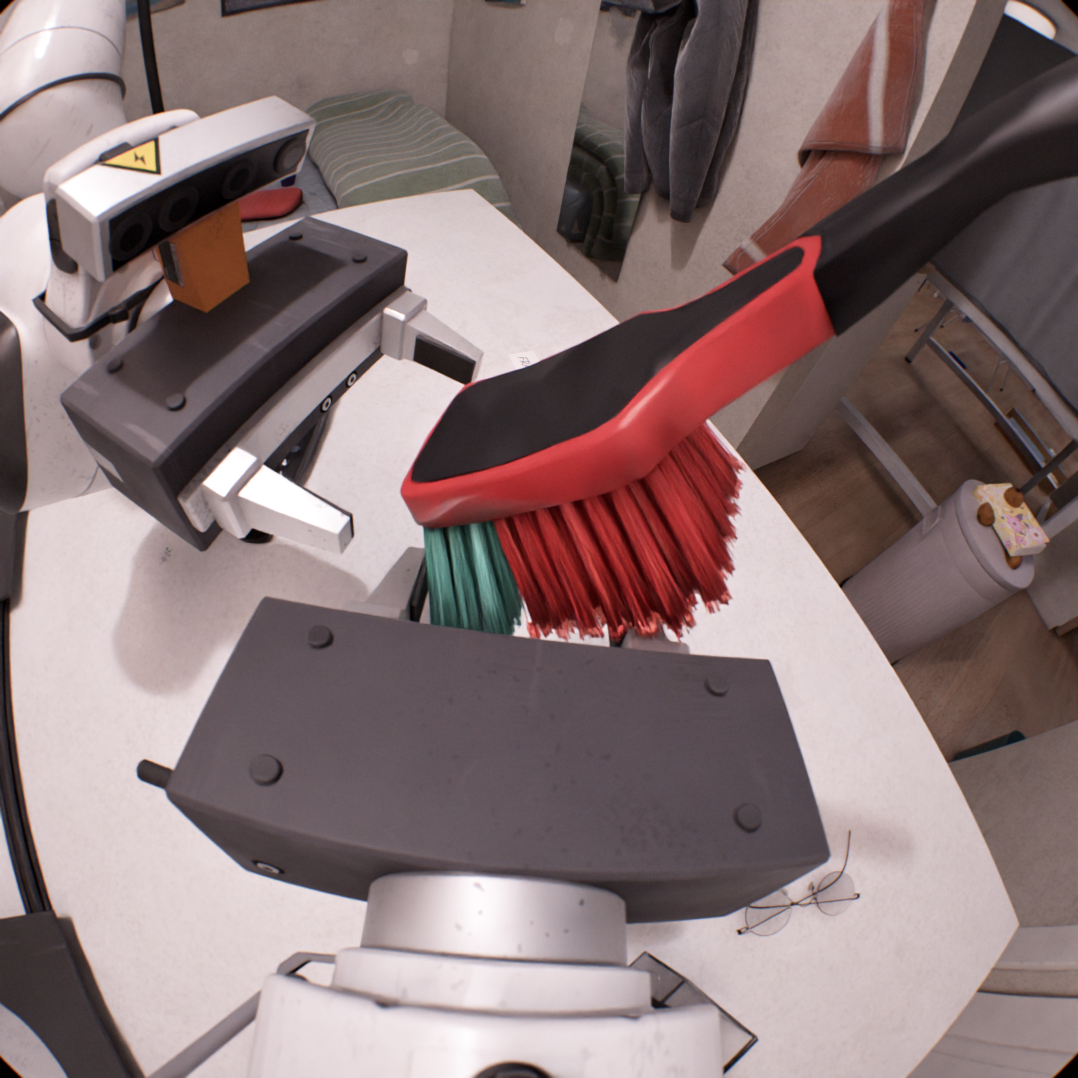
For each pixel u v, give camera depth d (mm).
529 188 1486
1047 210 638
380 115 1415
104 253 85
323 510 138
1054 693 1309
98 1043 129
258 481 134
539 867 75
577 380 129
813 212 639
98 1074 111
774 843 81
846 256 72
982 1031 216
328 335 164
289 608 113
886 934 274
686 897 87
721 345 94
